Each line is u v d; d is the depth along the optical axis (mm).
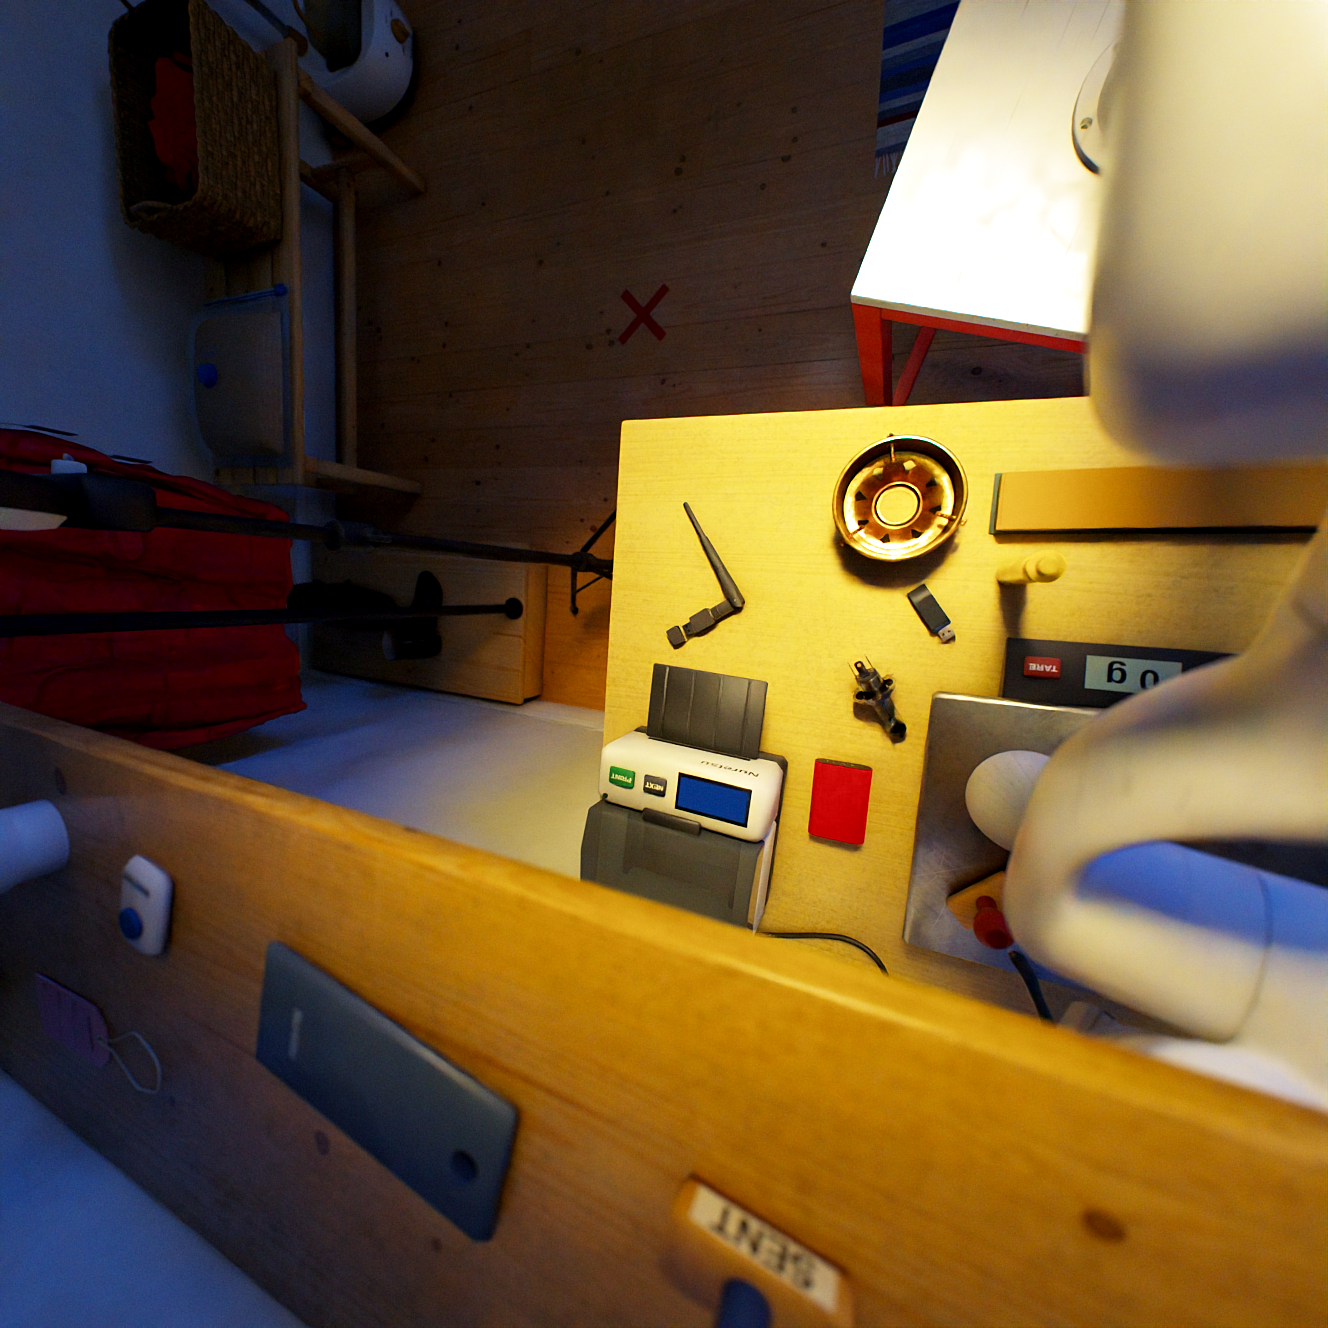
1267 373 105
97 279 1407
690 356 1482
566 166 1564
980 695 495
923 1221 169
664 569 637
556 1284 231
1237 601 448
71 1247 339
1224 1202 139
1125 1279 149
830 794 573
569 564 1171
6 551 794
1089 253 494
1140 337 120
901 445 504
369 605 1710
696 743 595
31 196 1289
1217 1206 140
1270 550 437
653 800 557
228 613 920
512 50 1592
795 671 591
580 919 207
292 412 1469
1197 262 106
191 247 1442
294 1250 306
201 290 1610
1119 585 476
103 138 1387
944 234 534
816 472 563
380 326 1883
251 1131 310
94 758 336
